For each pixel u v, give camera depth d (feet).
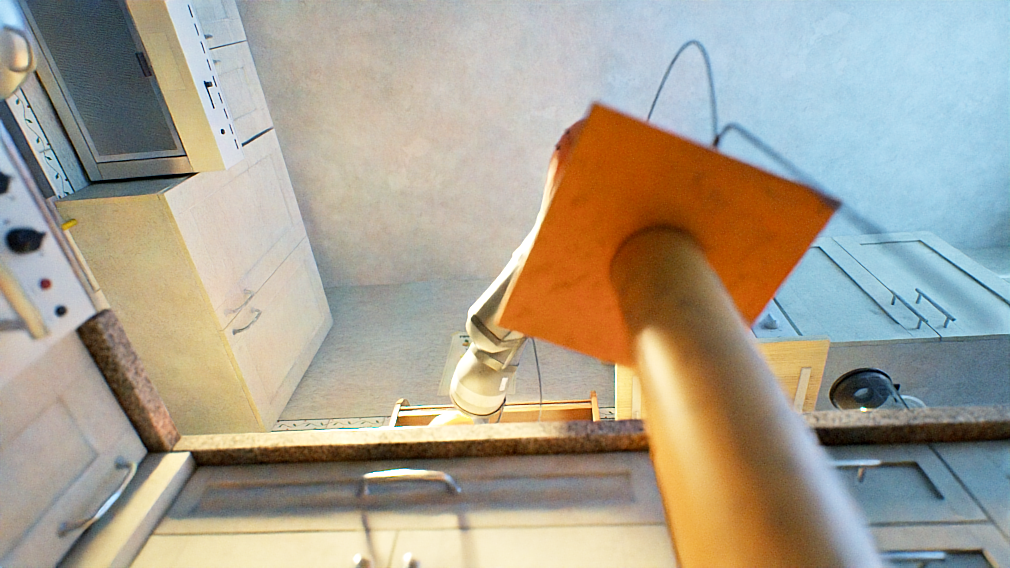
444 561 2.616
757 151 7.763
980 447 2.894
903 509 2.625
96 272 5.168
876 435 2.965
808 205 2.132
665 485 1.331
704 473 1.197
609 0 6.899
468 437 3.141
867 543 1.019
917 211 8.100
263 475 3.200
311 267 7.521
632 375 4.899
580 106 7.562
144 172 5.120
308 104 7.713
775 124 7.566
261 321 6.192
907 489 2.746
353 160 8.093
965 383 5.203
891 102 7.356
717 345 1.505
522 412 5.602
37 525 2.570
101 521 2.873
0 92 2.703
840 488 1.147
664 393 1.469
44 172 4.649
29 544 2.519
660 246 2.059
